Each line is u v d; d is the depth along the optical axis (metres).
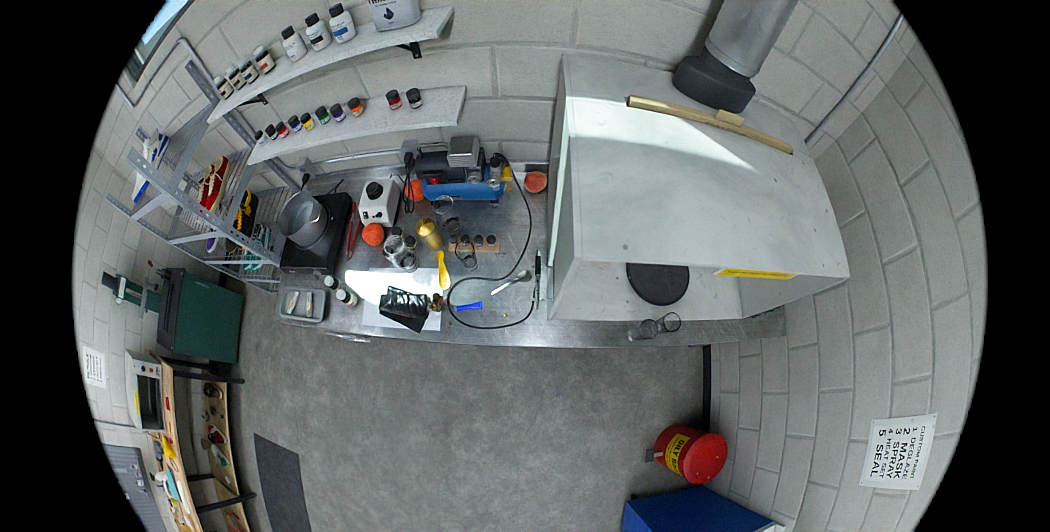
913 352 0.282
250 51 0.385
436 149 1.028
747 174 0.511
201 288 1.238
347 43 0.437
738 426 1.268
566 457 1.612
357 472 1.515
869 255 0.537
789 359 0.978
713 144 0.528
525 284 1.014
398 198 1.079
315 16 0.351
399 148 1.003
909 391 0.261
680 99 0.566
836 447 0.548
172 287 0.975
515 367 1.765
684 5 0.415
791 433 0.846
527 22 0.539
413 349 1.777
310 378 1.681
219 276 1.761
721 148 0.527
